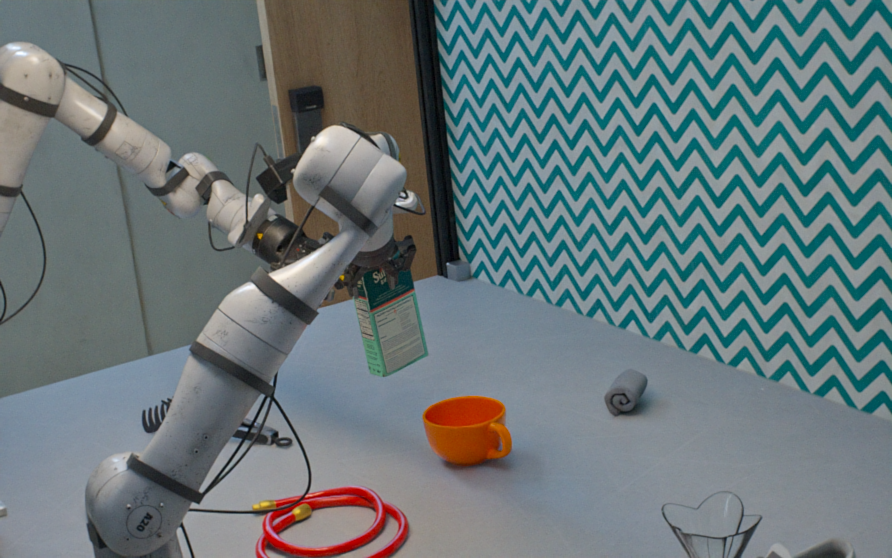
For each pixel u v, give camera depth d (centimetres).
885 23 225.4
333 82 395.1
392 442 255.1
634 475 233.6
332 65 394.1
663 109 271.3
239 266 573.8
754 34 248.1
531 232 315.6
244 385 164.9
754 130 253.3
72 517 239.8
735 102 255.5
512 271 325.2
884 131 230.3
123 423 276.1
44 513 242.4
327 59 393.0
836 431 242.1
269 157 234.4
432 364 289.2
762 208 256.1
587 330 298.9
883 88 228.5
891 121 228.7
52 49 517.8
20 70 224.2
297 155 235.4
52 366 539.0
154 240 554.1
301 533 226.0
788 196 250.3
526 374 279.2
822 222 245.3
